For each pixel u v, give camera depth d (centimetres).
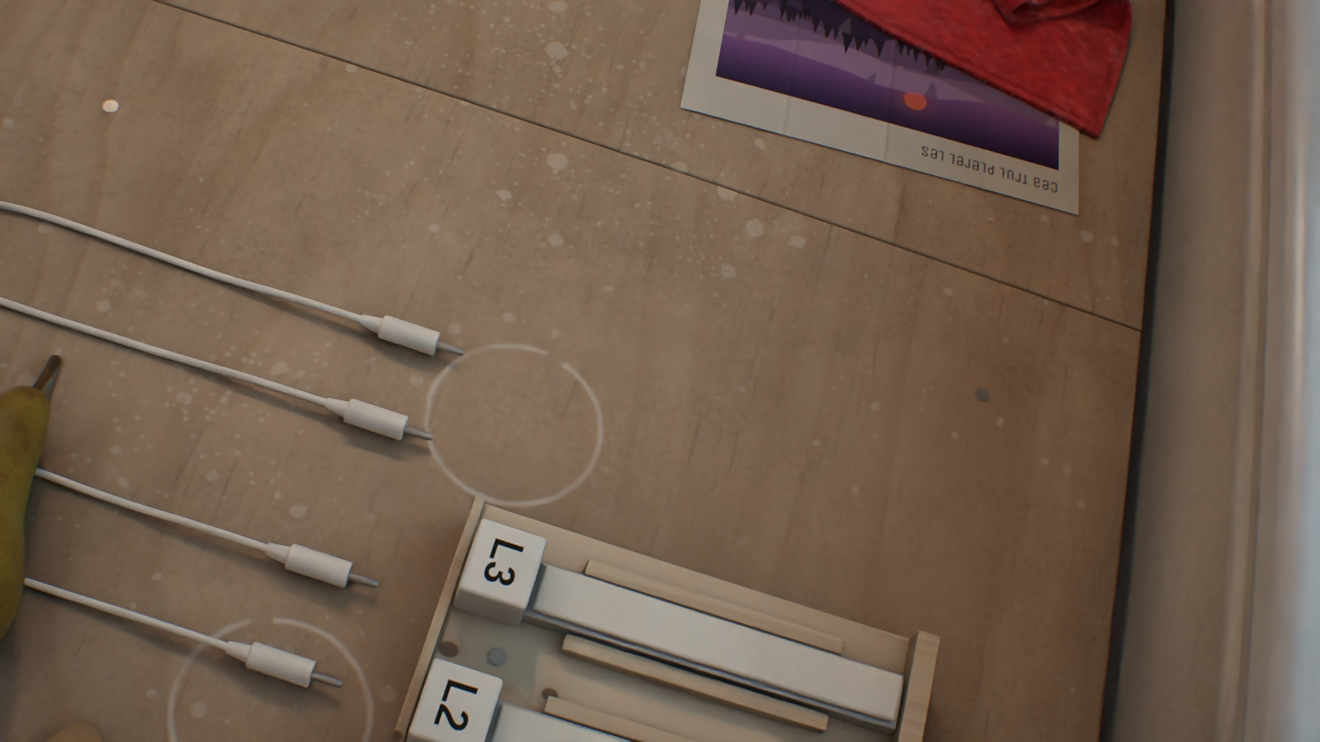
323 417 69.3
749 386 74.8
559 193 77.9
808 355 76.4
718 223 79.1
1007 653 70.9
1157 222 89.0
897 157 83.7
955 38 88.7
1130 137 88.6
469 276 74.4
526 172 78.1
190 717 61.6
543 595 63.5
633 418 72.6
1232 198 78.8
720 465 72.4
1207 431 72.9
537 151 78.9
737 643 64.3
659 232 78.1
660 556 69.6
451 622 63.4
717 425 73.4
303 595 65.1
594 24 83.8
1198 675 65.3
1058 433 77.4
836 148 83.1
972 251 81.9
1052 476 76.1
